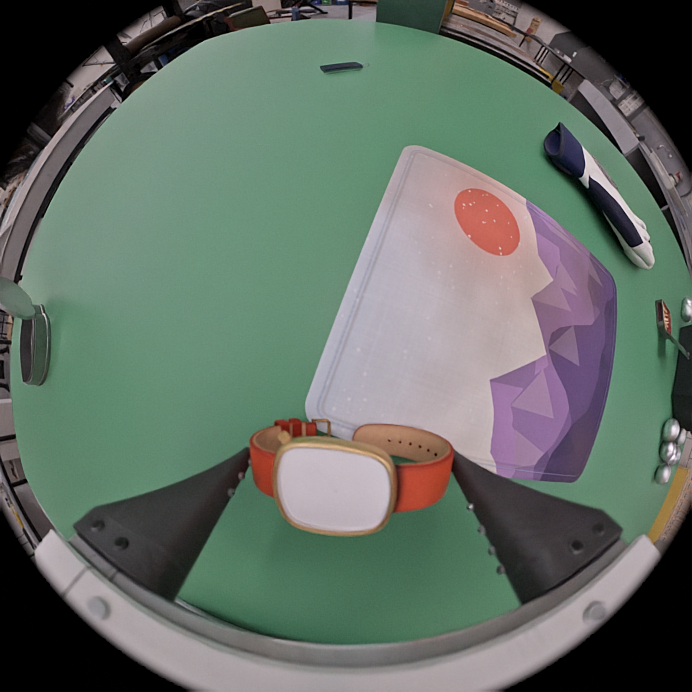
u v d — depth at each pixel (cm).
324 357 12.4
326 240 12.8
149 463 11.9
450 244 12.8
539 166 13.6
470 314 12.5
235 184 13.2
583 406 12.1
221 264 12.8
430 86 14.2
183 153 13.5
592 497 11.5
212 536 11.6
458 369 12.3
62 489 11.1
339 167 13.2
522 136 13.9
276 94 14.0
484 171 13.3
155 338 12.5
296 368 12.4
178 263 12.8
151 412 12.2
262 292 12.6
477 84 14.6
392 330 12.4
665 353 12.5
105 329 12.5
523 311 12.6
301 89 14.0
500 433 12.1
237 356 12.4
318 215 12.9
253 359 12.4
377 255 12.7
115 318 12.6
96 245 13.0
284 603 11.1
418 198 13.0
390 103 13.8
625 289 12.9
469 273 12.7
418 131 13.6
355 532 6.4
